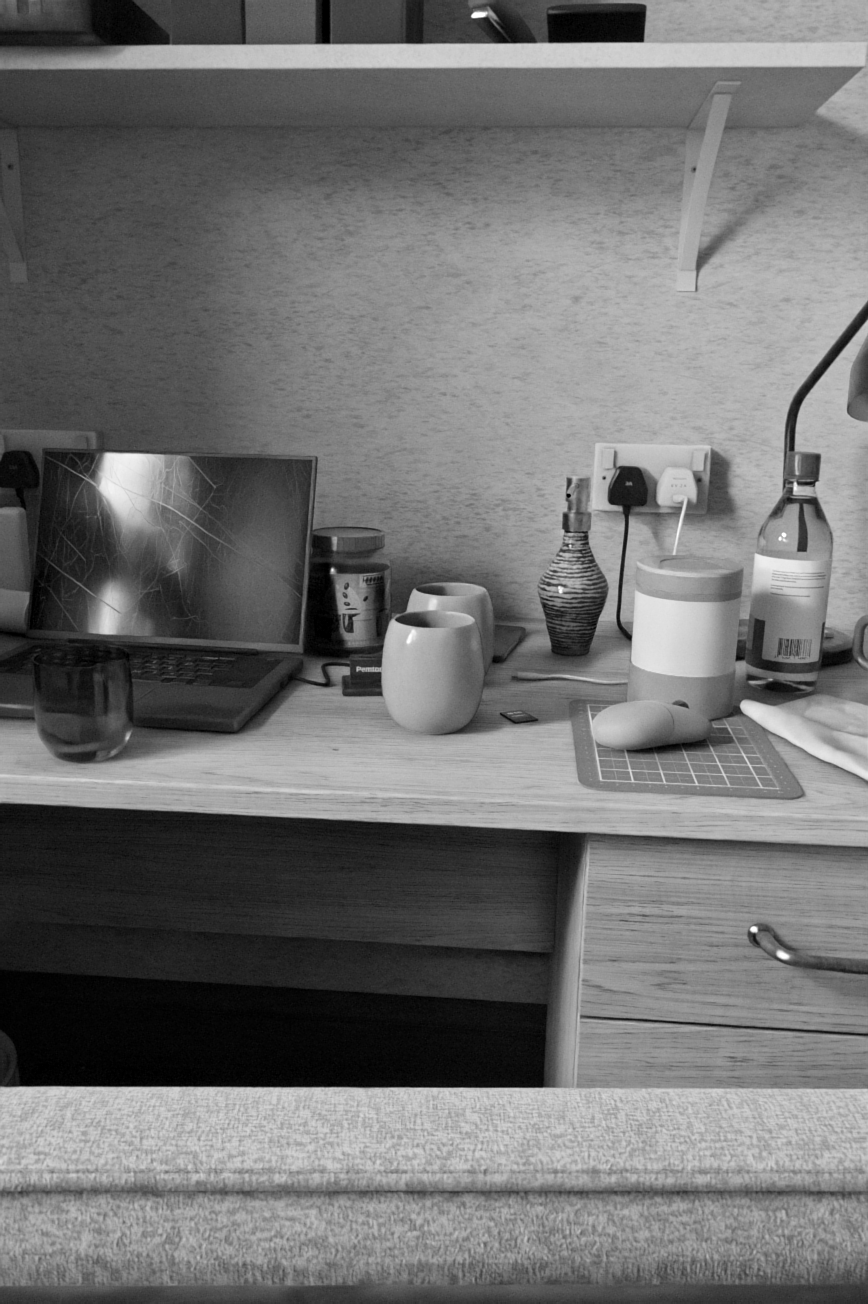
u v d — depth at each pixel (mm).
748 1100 251
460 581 1464
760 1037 885
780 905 855
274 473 1185
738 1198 239
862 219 1313
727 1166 237
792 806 829
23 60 1096
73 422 1456
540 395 1396
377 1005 1624
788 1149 239
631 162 1319
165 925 1427
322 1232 234
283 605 1173
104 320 1419
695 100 1173
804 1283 238
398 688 961
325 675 1146
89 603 1205
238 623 1179
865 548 1409
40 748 923
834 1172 238
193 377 1428
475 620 983
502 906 1380
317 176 1354
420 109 1236
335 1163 235
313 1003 1631
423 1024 1616
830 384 1363
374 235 1365
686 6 1273
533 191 1337
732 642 1019
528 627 1393
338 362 1407
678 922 866
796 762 924
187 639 1186
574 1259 234
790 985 871
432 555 1459
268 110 1255
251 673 1106
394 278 1376
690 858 852
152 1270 233
